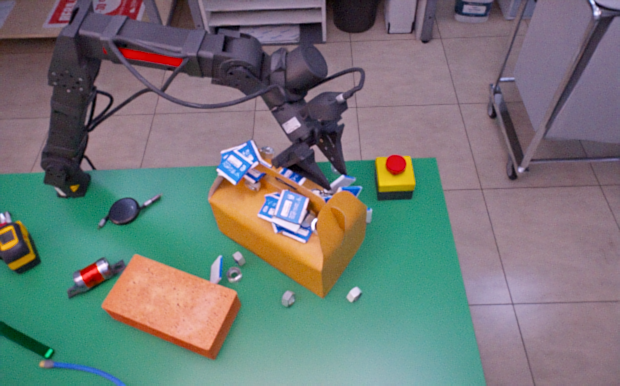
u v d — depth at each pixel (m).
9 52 2.507
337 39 2.488
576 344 1.534
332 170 1.024
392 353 0.797
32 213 0.986
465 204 1.861
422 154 2.016
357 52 2.421
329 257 0.778
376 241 0.923
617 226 1.783
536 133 1.655
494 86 2.057
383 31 2.516
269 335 0.821
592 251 1.726
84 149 1.033
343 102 0.729
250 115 2.182
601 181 1.906
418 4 2.383
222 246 0.927
